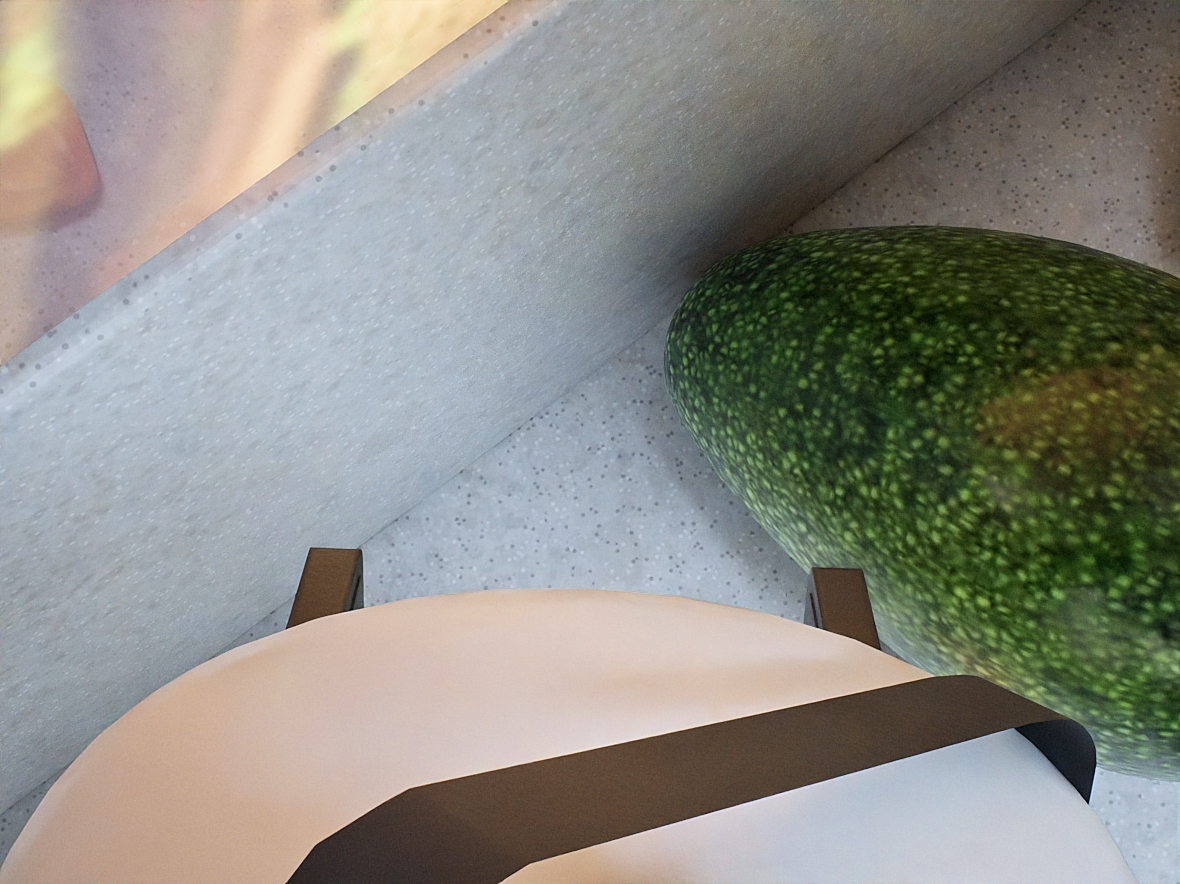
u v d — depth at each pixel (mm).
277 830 92
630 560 302
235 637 302
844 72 270
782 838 91
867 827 94
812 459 253
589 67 214
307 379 235
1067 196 312
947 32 285
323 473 266
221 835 93
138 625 268
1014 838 99
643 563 302
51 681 264
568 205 243
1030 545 229
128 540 240
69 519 223
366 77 191
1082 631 227
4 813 300
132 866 94
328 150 194
